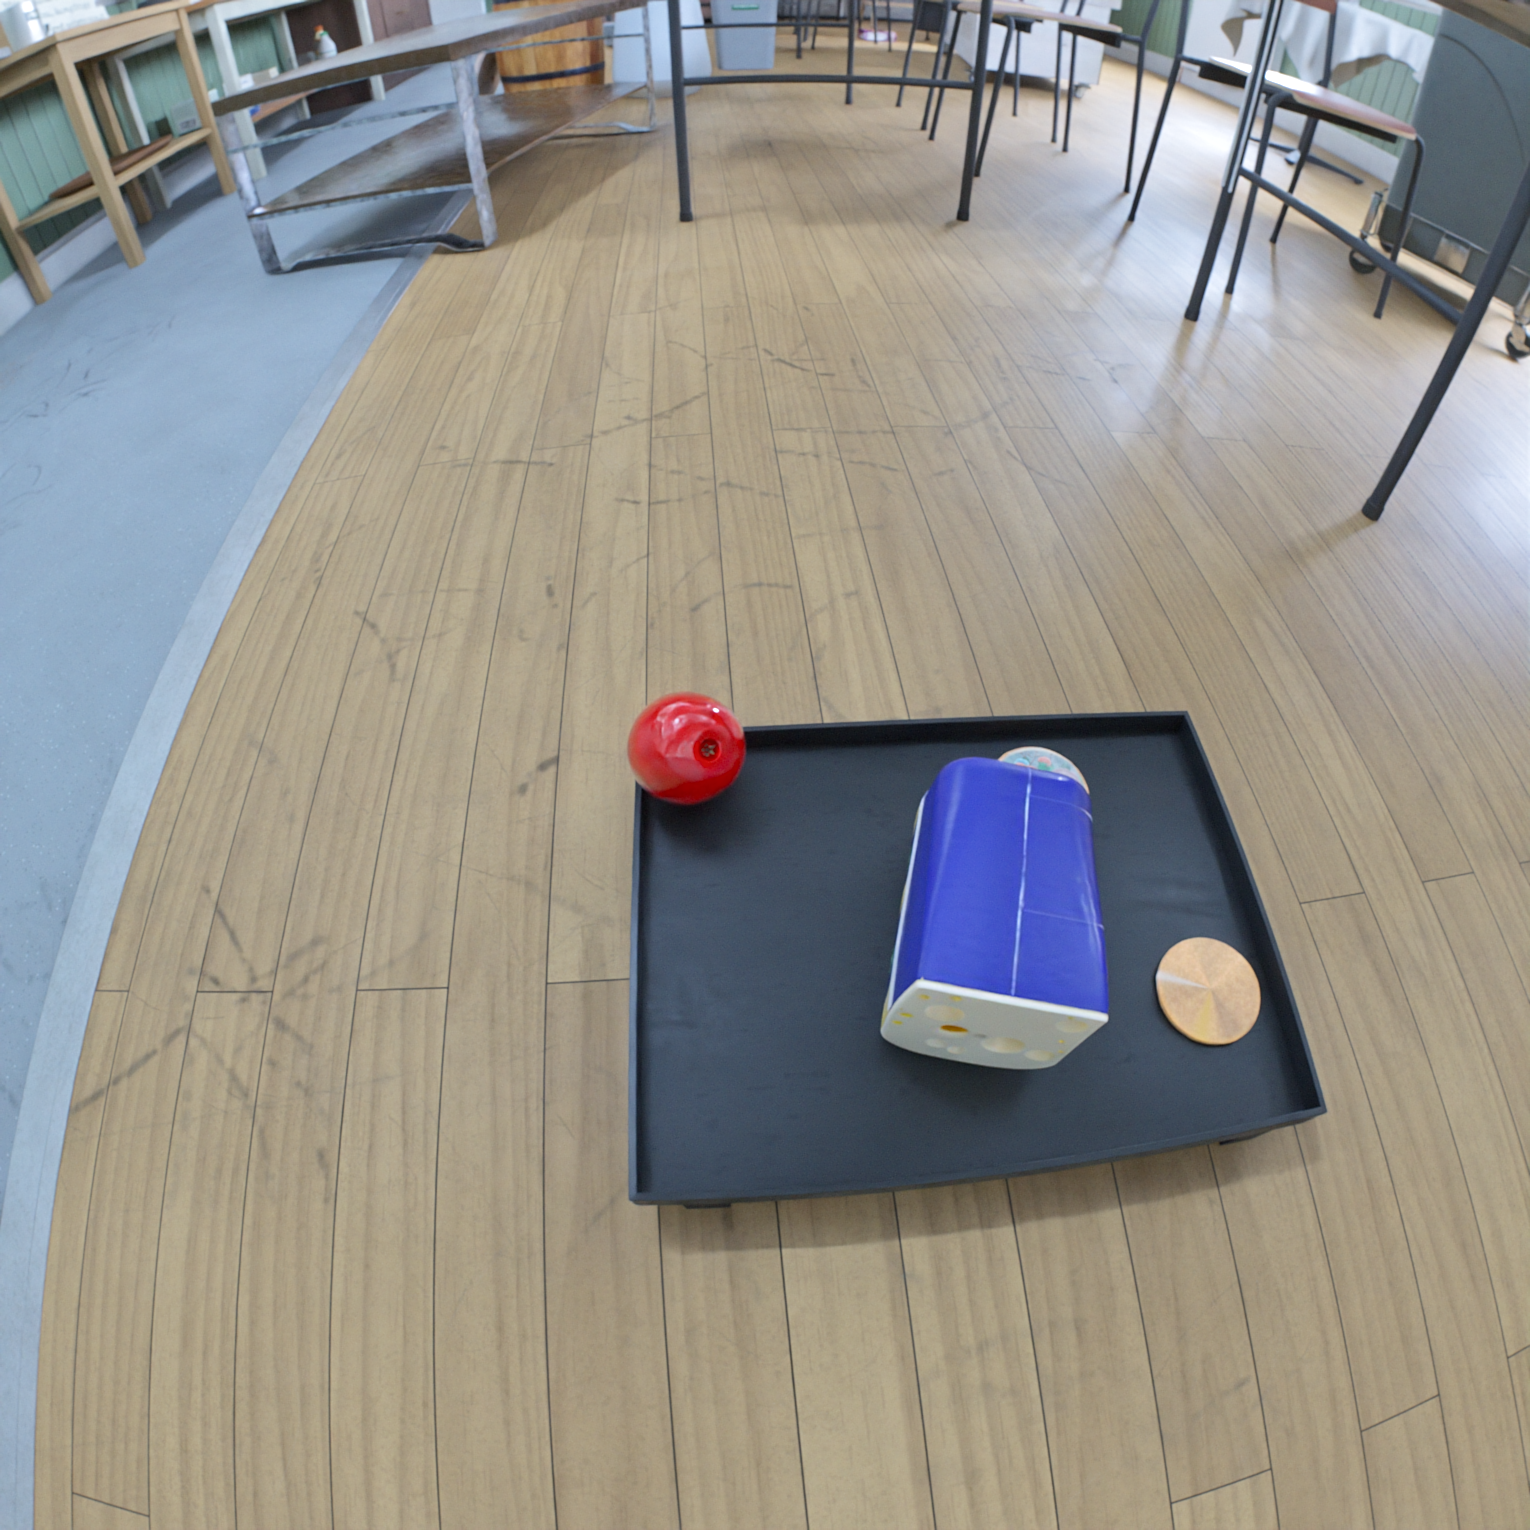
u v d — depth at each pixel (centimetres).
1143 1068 49.1
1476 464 103.0
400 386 107.6
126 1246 44.1
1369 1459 35.5
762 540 83.8
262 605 80.7
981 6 109.3
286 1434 38.4
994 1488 37.9
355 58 113.7
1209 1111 47.1
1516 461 105.9
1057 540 84.4
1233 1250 45.2
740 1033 51.1
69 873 61.5
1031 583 80.3
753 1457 39.6
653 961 53.9
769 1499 38.1
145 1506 33.6
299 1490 36.3
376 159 150.7
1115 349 113.2
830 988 52.8
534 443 95.9
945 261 132.5
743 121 210.5
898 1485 38.4
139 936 58.3
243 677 74.6
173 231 196.1
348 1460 37.9
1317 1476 35.6
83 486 100.4
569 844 63.5
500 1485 38.0
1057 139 211.1
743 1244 47.1
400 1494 37.0
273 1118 50.6
